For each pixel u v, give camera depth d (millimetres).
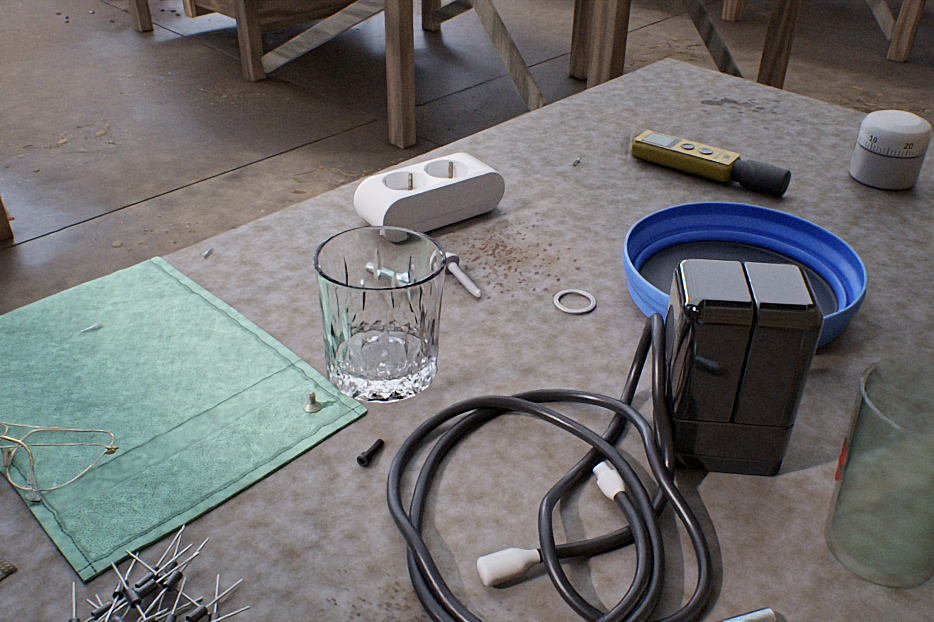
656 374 517
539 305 687
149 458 540
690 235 758
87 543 486
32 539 490
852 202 837
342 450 551
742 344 483
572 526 503
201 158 2776
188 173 2687
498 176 795
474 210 798
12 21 3903
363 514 508
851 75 3476
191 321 659
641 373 619
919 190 859
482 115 3096
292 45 3132
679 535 498
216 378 604
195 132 2941
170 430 561
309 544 490
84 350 629
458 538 494
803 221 734
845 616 456
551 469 540
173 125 2987
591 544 482
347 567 477
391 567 477
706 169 860
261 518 505
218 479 526
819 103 1044
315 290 700
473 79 3390
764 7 4245
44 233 2376
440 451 542
